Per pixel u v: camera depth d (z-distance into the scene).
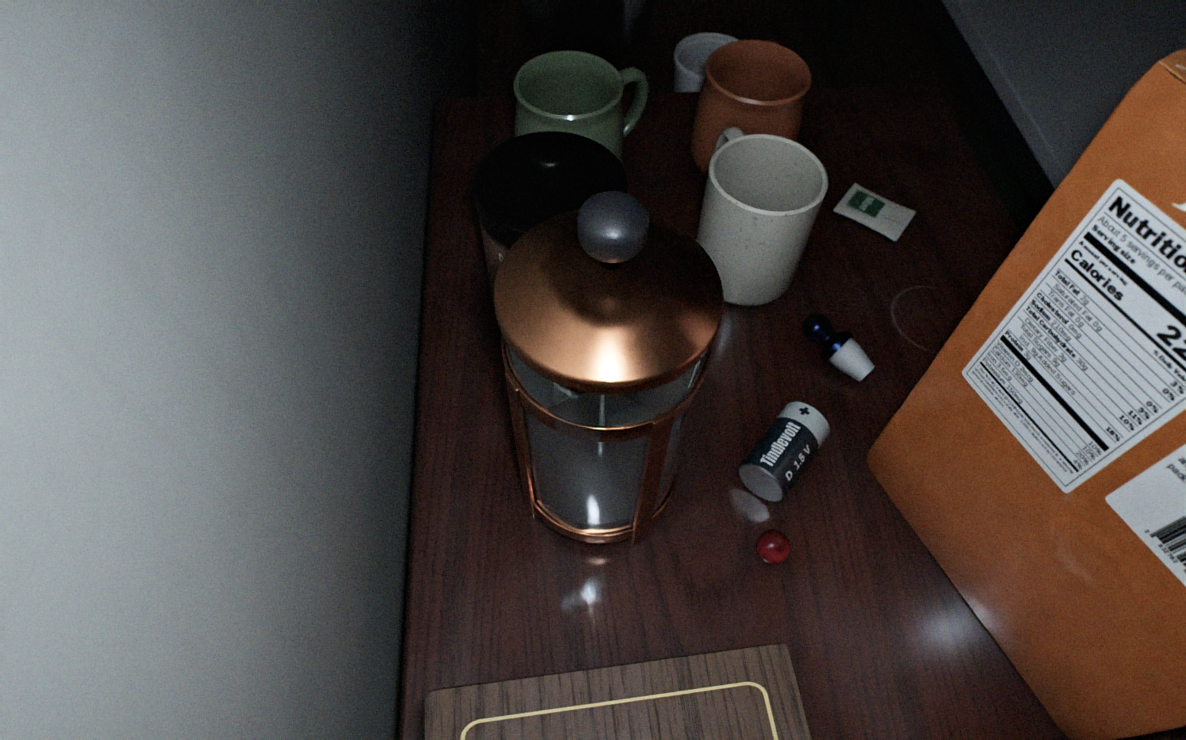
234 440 0.261
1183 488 0.276
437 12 0.934
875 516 0.455
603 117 0.529
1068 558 0.341
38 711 0.159
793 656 0.405
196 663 0.225
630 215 0.268
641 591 0.422
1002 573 0.387
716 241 0.507
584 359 0.282
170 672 0.210
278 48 0.333
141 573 0.199
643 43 0.805
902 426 0.424
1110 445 0.299
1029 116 0.838
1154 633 0.312
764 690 0.305
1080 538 0.330
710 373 0.512
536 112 0.520
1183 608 0.295
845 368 0.503
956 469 0.392
